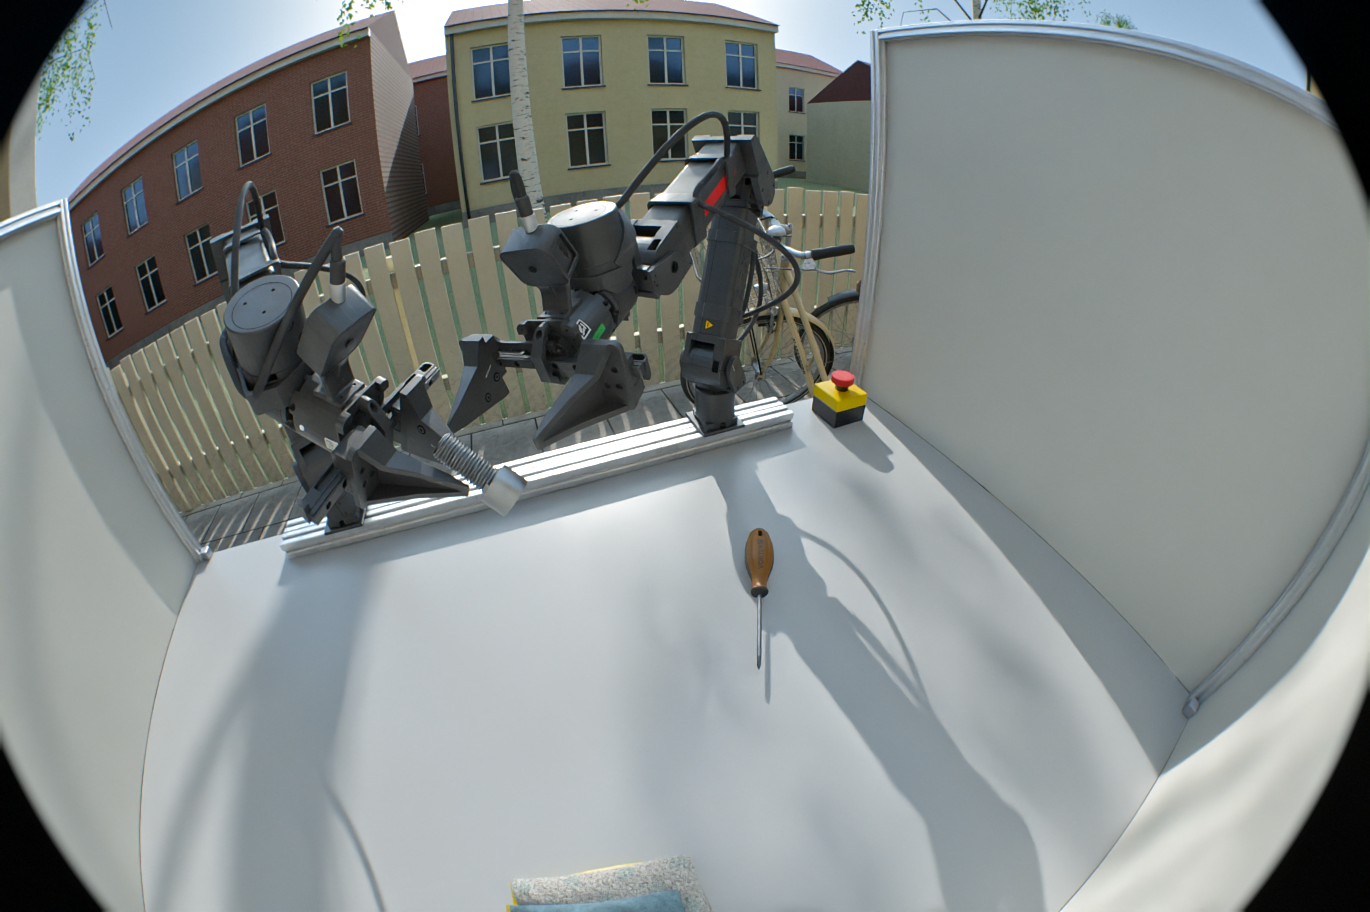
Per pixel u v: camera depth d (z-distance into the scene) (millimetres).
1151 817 146
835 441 734
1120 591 386
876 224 672
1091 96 256
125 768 149
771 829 288
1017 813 243
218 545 1591
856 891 227
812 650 436
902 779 306
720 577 524
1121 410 369
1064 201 362
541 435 299
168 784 190
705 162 495
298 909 156
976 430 612
